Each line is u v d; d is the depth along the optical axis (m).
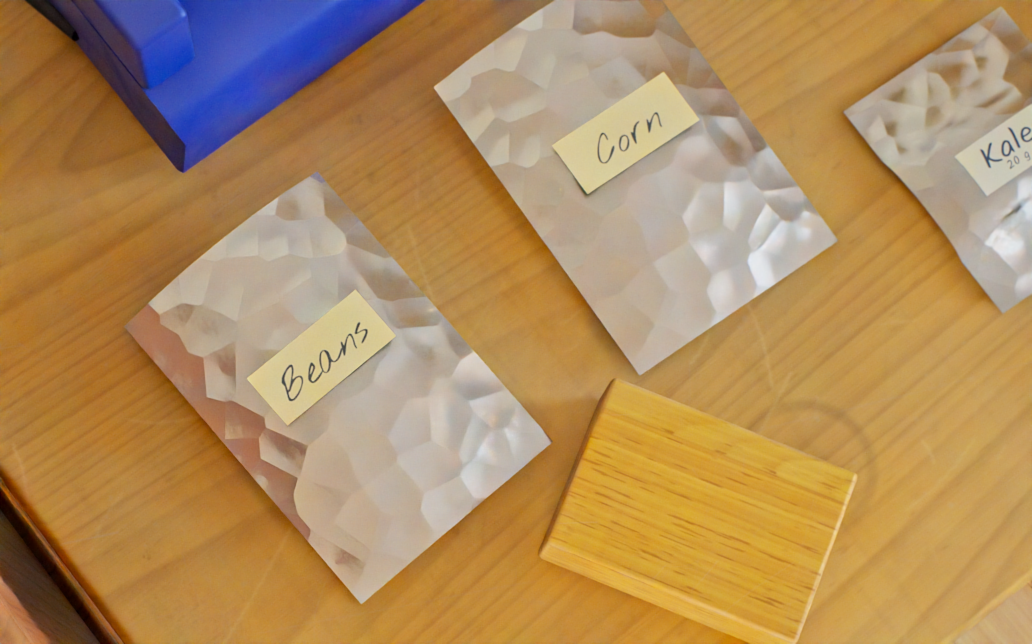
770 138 0.653
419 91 0.656
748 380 0.635
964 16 0.663
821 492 0.594
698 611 0.596
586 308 0.640
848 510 0.626
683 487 0.595
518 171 0.635
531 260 0.643
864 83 0.657
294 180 0.649
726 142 0.637
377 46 0.659
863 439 0.631
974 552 0.623
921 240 0.646
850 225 0.647
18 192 0.647
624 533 0.591
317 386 0.612
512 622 0.618
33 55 0.658
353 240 0.628
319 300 0.618
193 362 0.618
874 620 0.618
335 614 0.618
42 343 0.636
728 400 0.634
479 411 0.621
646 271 0.629
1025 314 0.640
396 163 0.650
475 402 0.622
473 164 0.650
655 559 0.590
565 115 0.631
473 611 0.618
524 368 0.635
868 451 0.630
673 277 0.629
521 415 0.625
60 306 0.639
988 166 0.639
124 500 0.625
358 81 0.657
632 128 0.631
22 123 0.653
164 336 0.619
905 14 0.663
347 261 0.624
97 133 0.652
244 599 0.619
